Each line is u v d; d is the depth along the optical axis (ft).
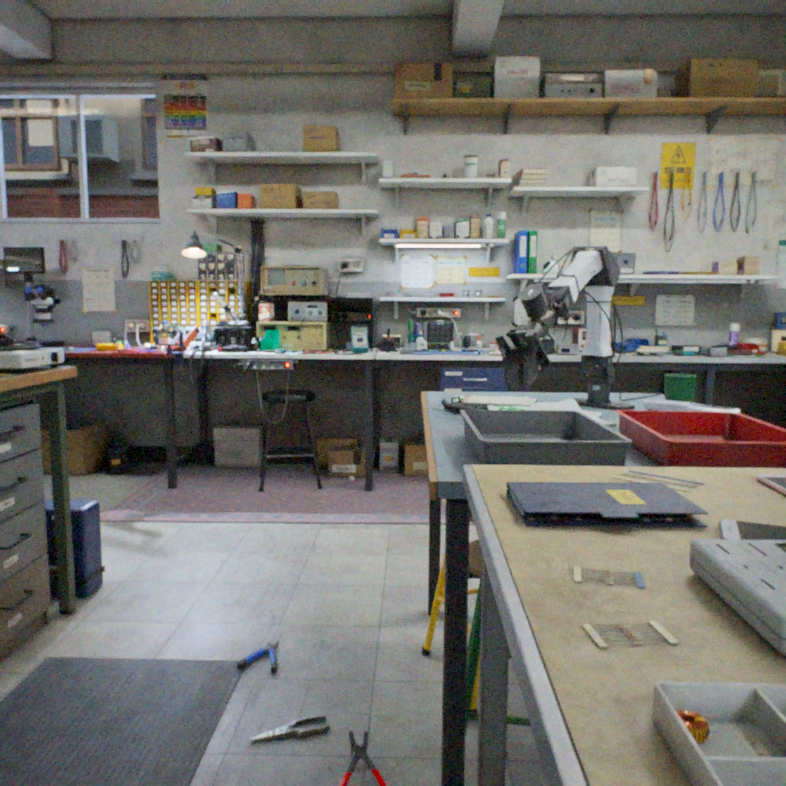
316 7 13.381
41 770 5.074
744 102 12.980
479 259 14.337
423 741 5.462
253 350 12.816
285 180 14.254
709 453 3.843
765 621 1.633
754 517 2.661
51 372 7.003
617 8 13.344
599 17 13.683
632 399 7.009
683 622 1.769
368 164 14.165
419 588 8.424
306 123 14.101
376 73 13.930
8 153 26.483
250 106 14.091
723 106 13.202
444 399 6.213
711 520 2.620
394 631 7.306
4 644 6.682
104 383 14.899
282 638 7.138
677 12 13.508
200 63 14.016
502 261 14.329
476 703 5.809
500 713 3.445
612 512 2.531
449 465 4.074
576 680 1.491
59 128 25.459
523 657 1.595
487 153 14.069
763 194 14.009
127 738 5.461
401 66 13.024
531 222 14.213
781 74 13.124
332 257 14.421
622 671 1.529
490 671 3.419
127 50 14.026
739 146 13.905
